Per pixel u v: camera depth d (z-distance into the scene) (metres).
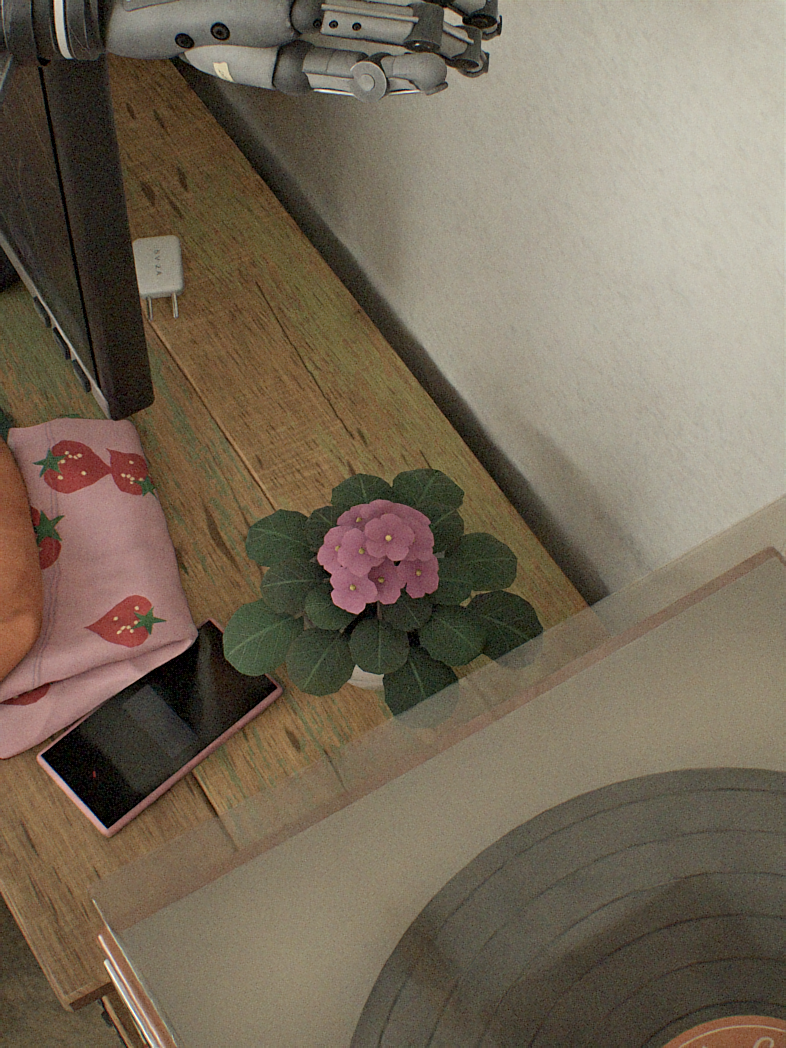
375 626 0.975
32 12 0.630
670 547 0.999
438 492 1.041
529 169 0.937
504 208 0.988
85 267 0.949
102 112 0.855
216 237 1.249
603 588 1.118
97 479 1.100
